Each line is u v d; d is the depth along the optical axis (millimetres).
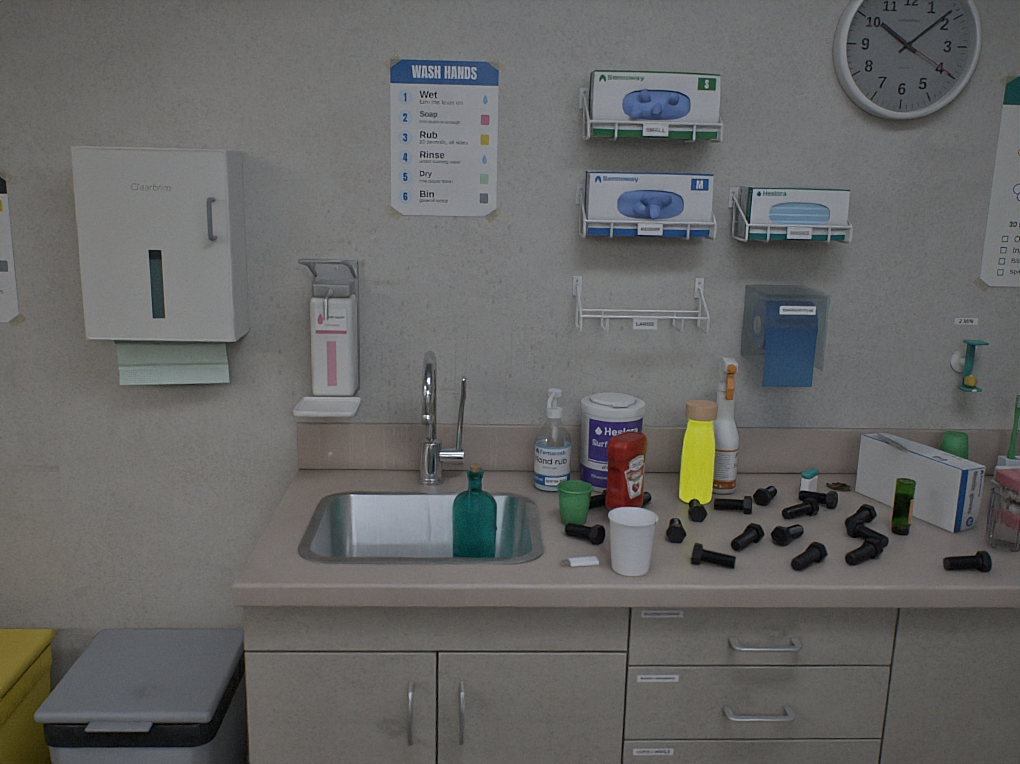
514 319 1943
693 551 1545
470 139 1856
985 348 1998
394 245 1898
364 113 1838
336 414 1759
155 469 1984
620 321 1953
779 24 1832
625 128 1777
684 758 1576
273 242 1887
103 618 2055
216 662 1832
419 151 1857
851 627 1533
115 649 1871
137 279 1770
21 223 1859
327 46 1808
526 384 1975
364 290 1917
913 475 1782
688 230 1816
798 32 1837
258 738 1535
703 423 1791
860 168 1901
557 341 1957
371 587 1453
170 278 1772
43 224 1861
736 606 1485
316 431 1959
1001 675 1565
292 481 1908
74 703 1685
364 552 1846
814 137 1884
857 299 1962
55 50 1789
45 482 1981
